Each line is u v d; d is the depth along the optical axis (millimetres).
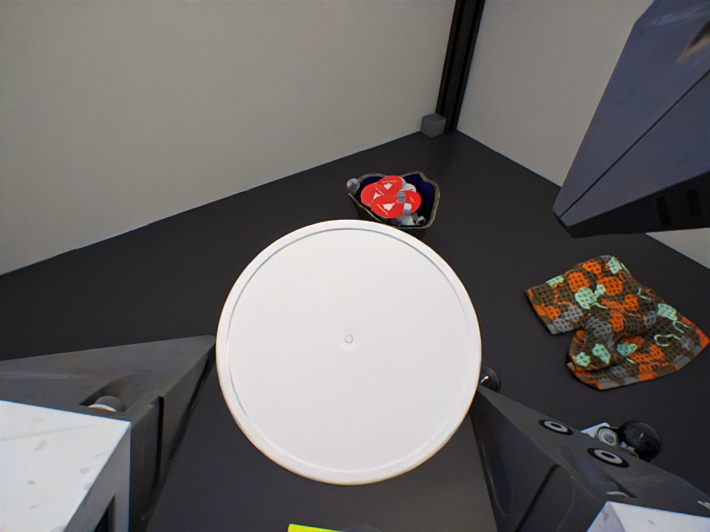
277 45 677
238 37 635
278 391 117
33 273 636
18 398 71
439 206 792
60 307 594
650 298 585
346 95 813
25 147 558
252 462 458
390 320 124
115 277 637
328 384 118
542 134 841
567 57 748
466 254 703
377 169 873
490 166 898
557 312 605
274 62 691
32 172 580
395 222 654
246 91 691
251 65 671
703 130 93
